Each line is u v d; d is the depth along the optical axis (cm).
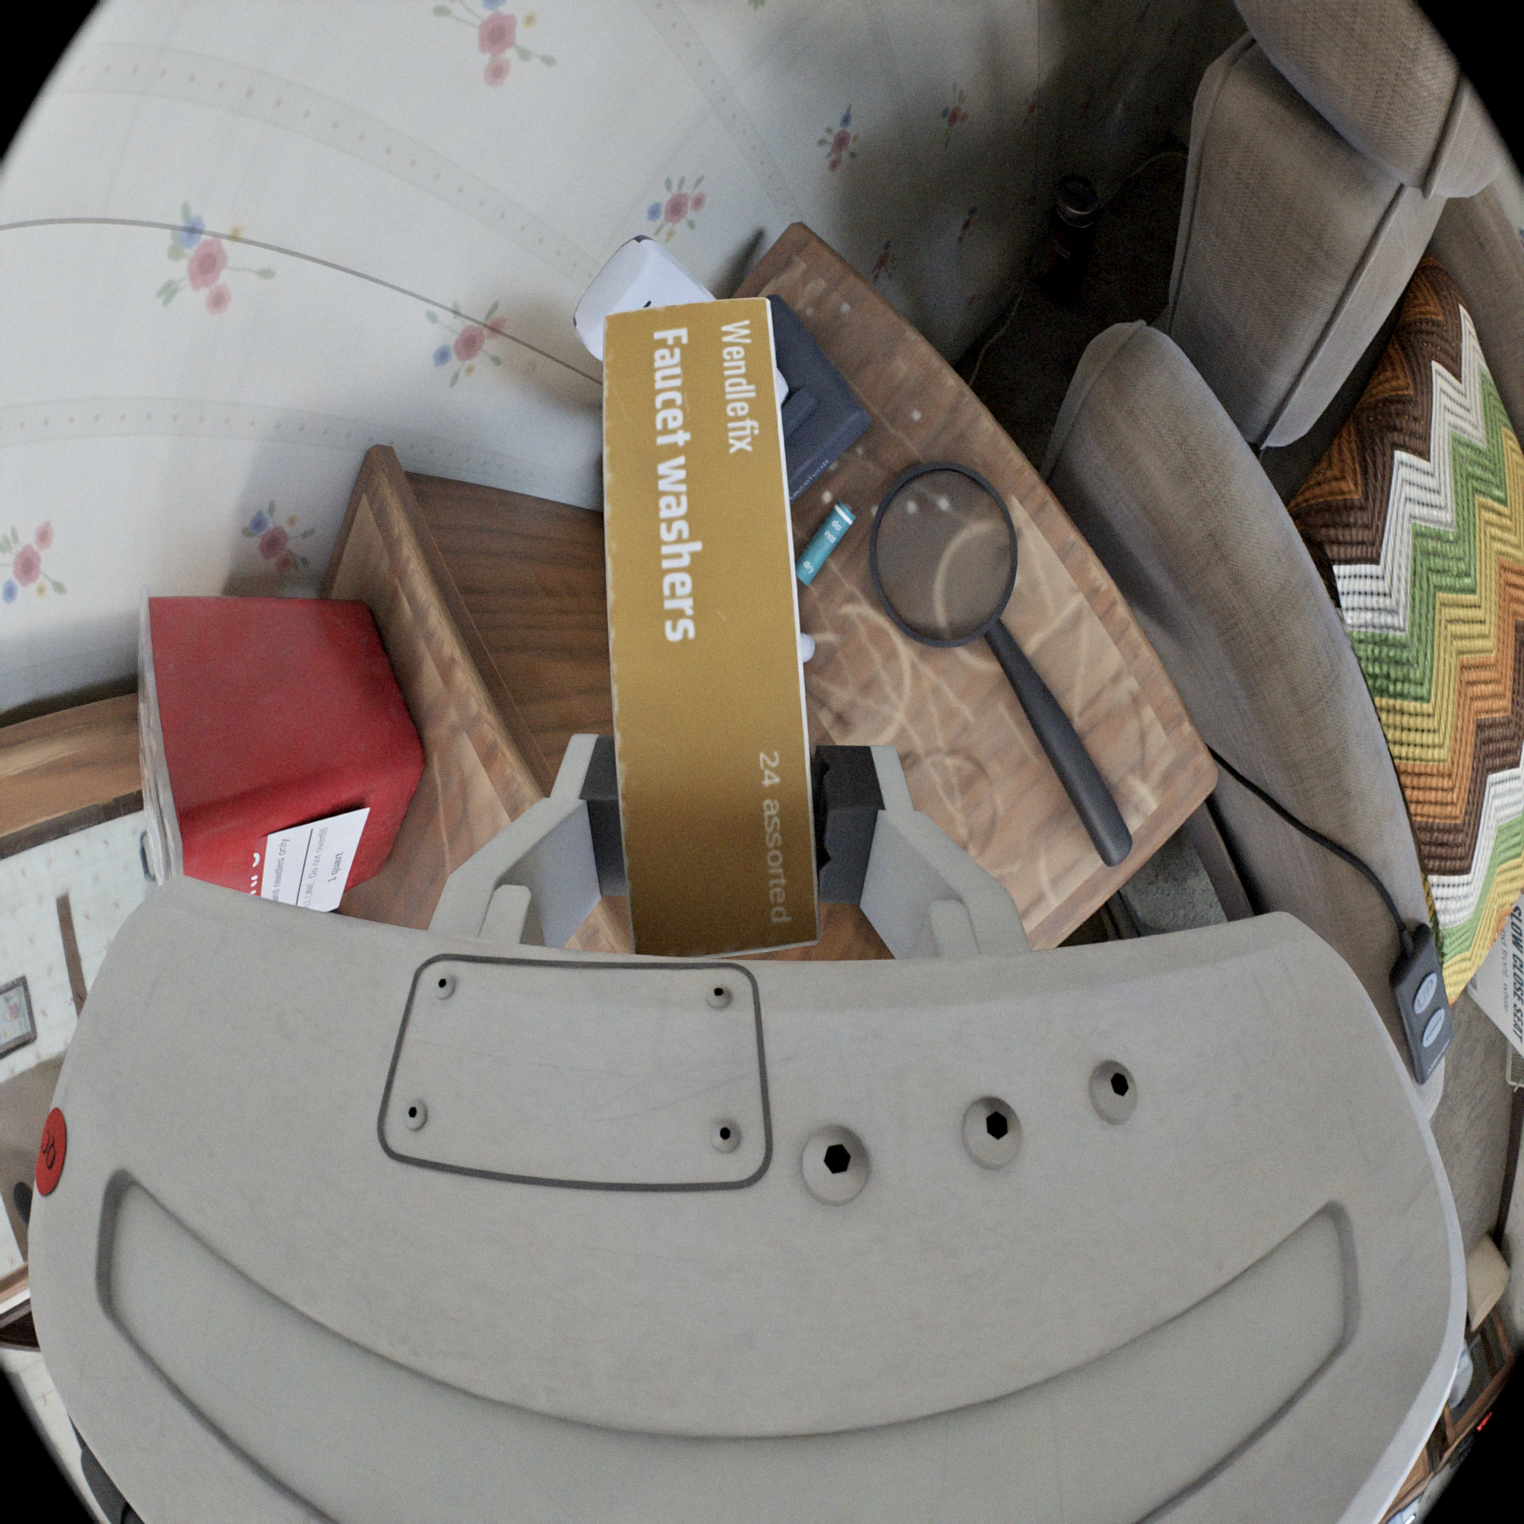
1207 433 23.7
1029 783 32.9
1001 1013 5.2
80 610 13.1
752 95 25.3
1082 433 32.0
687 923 8.4
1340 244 9.9
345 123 12.1
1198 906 76.9
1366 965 23.3
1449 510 18.5
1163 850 78.8
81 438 9.1
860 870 9.4
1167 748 29.0
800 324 31.9
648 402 8.3
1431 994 17.2
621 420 8.3
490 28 13.3
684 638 8.4
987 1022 5.1
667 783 8.4
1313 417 21.9
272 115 8.9
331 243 16.0
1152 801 29.8
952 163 41.0
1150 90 41.4
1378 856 21.1
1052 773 32.3
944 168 41.2
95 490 11.2
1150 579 34.8
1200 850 55.5
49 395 6.1
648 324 8.3
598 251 28.7
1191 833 56.4
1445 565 20.0
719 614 8.4
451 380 28.0
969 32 26.8
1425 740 23.6
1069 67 33.9
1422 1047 17.6
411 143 15.4
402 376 25.0
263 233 12.6
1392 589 24.2
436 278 22.2
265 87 7.7
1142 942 5.9
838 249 43.3
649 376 8.3
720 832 8.5
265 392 18.2
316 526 26.6
